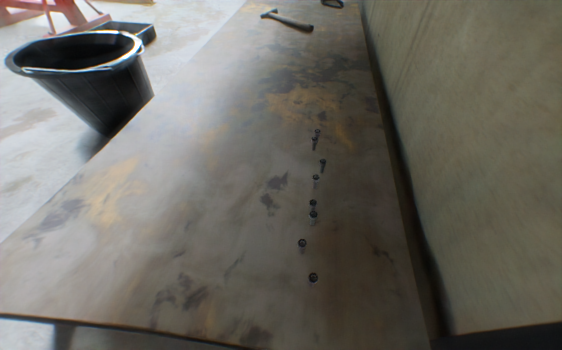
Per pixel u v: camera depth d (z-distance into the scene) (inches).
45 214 16.21
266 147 20.29
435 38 17.06
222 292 12.67
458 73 13.75
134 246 14.51
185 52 53.53
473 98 12.21
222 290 12.73
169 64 49.47
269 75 29.06
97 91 27.09
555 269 7.77
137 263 13.81
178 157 19.66
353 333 11.37
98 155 19.98
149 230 15.21
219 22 67.33
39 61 29.38
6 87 42.88
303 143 20.55
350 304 12.18
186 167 18.88
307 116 23.20
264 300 12.37
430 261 14.70
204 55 33.41
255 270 13.41
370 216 15.62
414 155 18.47
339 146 20.22
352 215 15.70
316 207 16.17
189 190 17.32
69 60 31.98
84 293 12.85
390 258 13.74
